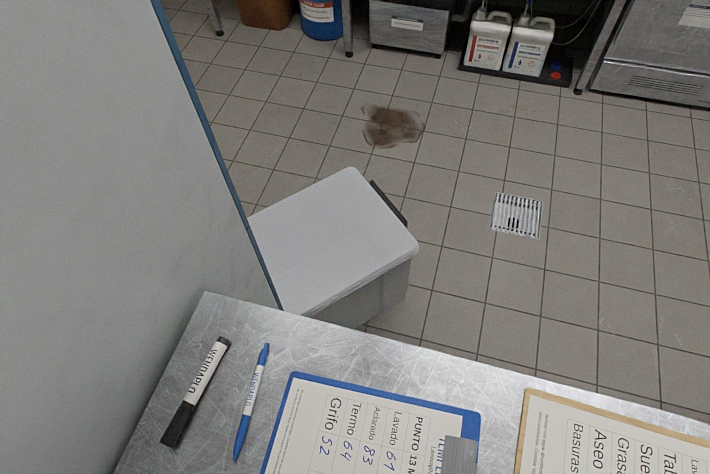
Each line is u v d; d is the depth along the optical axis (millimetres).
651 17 1965
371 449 548
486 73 2436
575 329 1706
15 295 386
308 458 544
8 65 338
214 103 2375
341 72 2482
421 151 2176
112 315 512
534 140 2199
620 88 2288
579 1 2639
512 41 2299
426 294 1791
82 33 393
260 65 2525
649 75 2195
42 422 446
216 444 557
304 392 584
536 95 2360
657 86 2228
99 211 458
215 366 598
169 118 534
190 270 655
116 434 568
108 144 450
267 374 600
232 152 2196
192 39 2658
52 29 366
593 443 547
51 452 467
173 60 518
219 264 739
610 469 532
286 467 539
